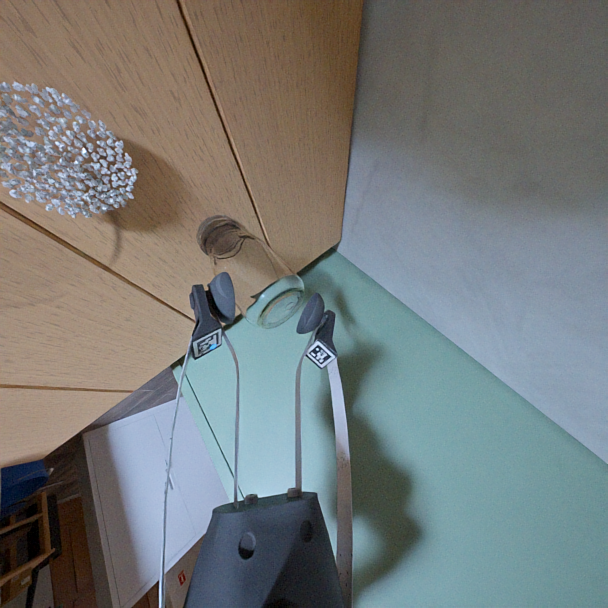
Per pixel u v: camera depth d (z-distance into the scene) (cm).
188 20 11.6
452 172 19.3
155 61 11.8
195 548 279.0
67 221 14.1
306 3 14.1
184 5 11.2
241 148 17.7
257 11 12.9
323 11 14.9
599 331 17.7
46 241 14.1
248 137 17.5
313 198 27.3
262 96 16.1
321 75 17.7
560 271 17.5
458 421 28.8
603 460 25.3
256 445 30.8
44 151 10.9
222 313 13.7
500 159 16.1
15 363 18.2
